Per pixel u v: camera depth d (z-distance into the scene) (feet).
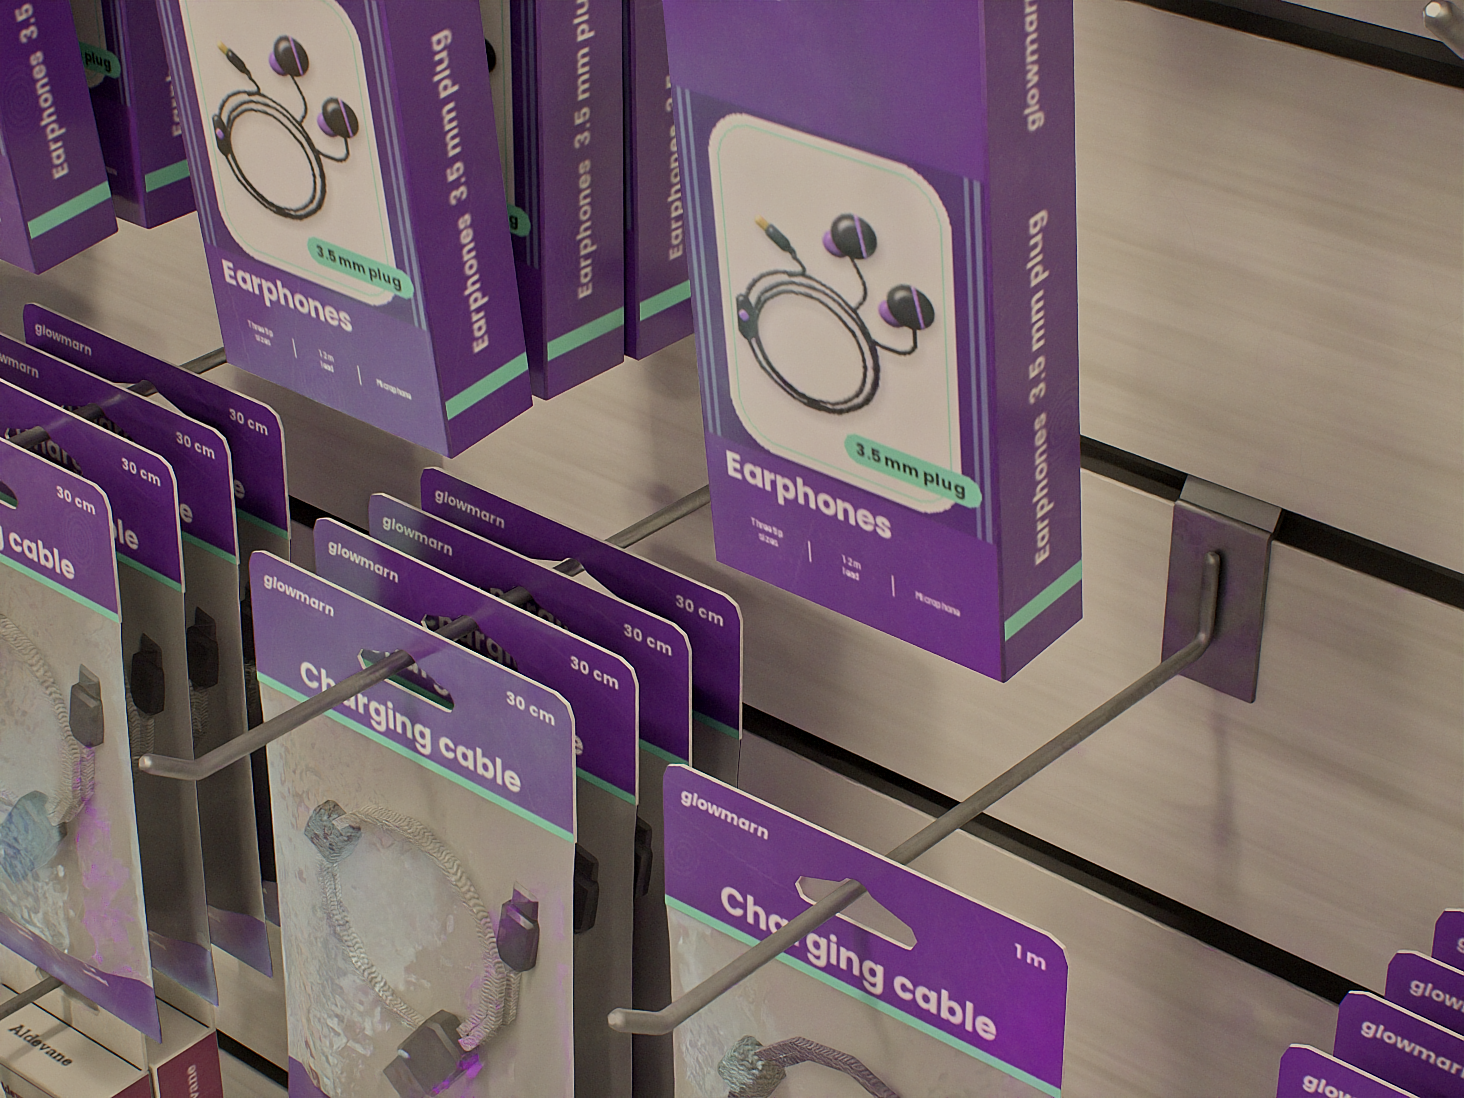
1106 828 2.539
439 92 2.060
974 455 1.849
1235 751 2.418
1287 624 2.338
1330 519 2.276
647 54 2.209
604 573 2.461
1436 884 2.336
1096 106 2.278
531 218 2.198
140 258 3.128
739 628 2.380
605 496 2.795
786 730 2.790
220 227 2.239
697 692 2.441
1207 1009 2.539
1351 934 2.409
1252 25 2.182
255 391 3.083
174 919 2.861
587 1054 2.543
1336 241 2.184
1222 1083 2.559
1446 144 2.098
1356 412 2.226
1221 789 2.442
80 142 2.447
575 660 2.335
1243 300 2.255
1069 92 1.769
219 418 2.703
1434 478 2.203
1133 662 2.453
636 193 2.251
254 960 2.886
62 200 2.452
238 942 2.892
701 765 2.483
